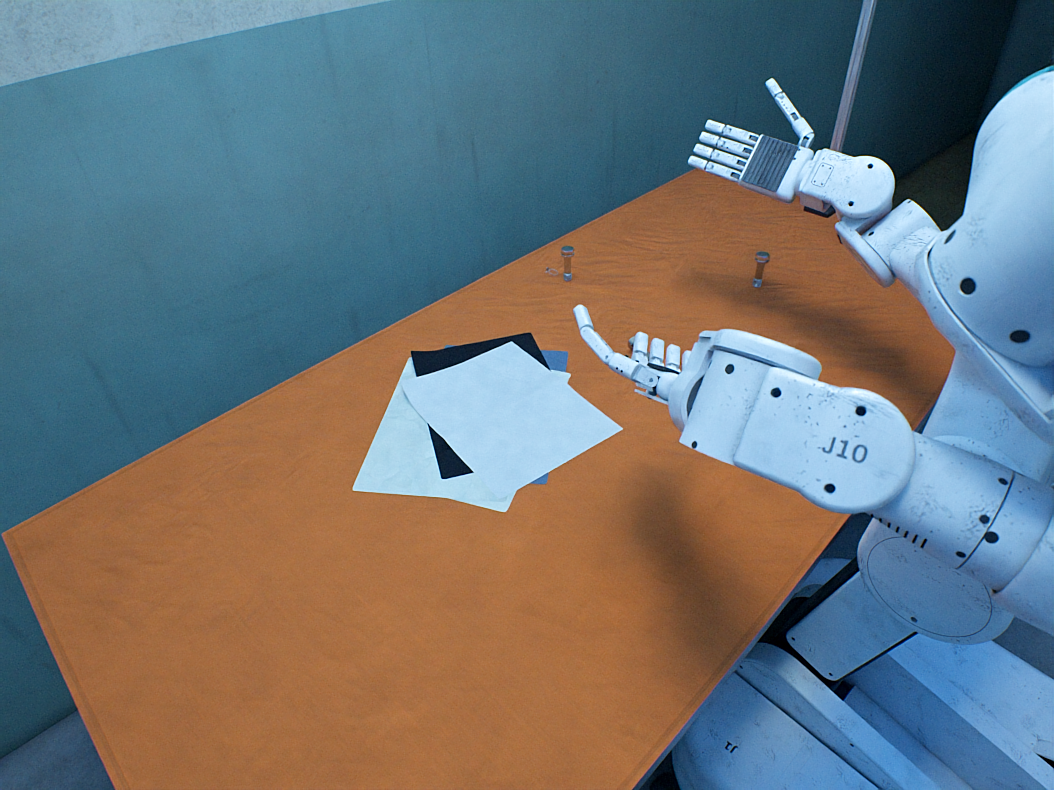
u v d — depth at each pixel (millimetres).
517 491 876
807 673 958
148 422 1226
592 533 818
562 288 1261
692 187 1597
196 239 1134
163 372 1203
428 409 1004
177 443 972
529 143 1554
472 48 1330
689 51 1789
